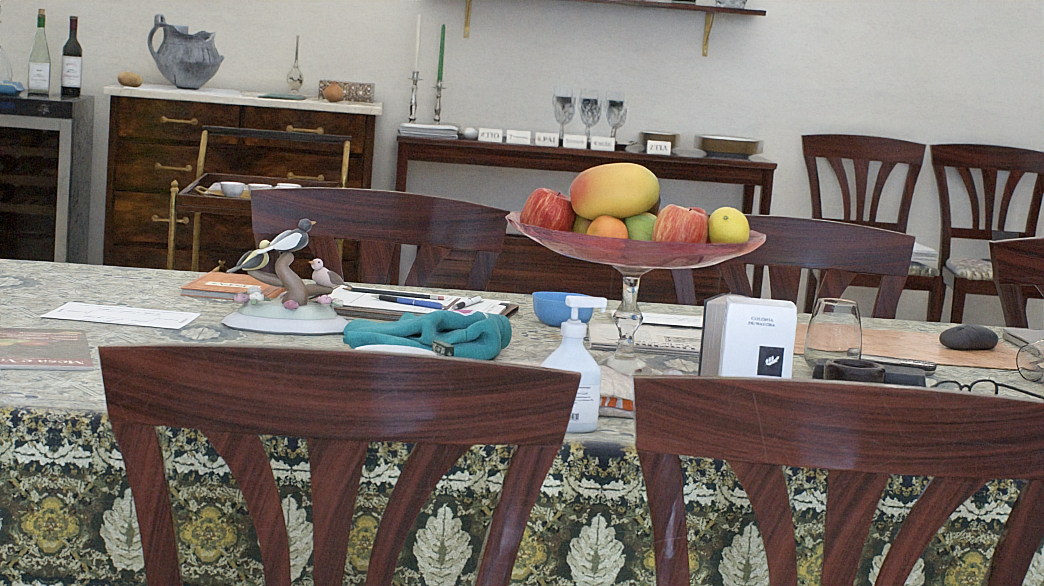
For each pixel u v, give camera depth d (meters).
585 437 2.255
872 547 2.240
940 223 7.503
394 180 7.346
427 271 3.569
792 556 2.043
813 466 1.967
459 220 3.580
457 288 7.132
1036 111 7.458
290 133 5.692
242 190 5.130
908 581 2.248
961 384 2.835
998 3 7.385
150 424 1.929
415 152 6.921
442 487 2.196
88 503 2.174
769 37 7.351
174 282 3.228
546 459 1.990
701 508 2.219
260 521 1.995
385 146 7.324
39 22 6.970
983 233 7.375
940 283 6.965
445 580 2.213
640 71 7.340
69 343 2.574
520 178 7.375
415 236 3.588
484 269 3.550
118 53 7.210
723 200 7.436
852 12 7.356
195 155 6.812
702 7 7.079
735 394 1.945
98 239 7.311
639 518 2.216
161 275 3.286
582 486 2.205
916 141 7.447
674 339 2.967
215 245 6.865
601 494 2.208
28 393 2.270
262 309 2.817
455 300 3.160
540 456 1.988
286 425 1.920
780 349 2.318
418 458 1.968
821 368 2.650
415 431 1.935
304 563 2.200
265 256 2.830
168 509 1.978
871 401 1.939
